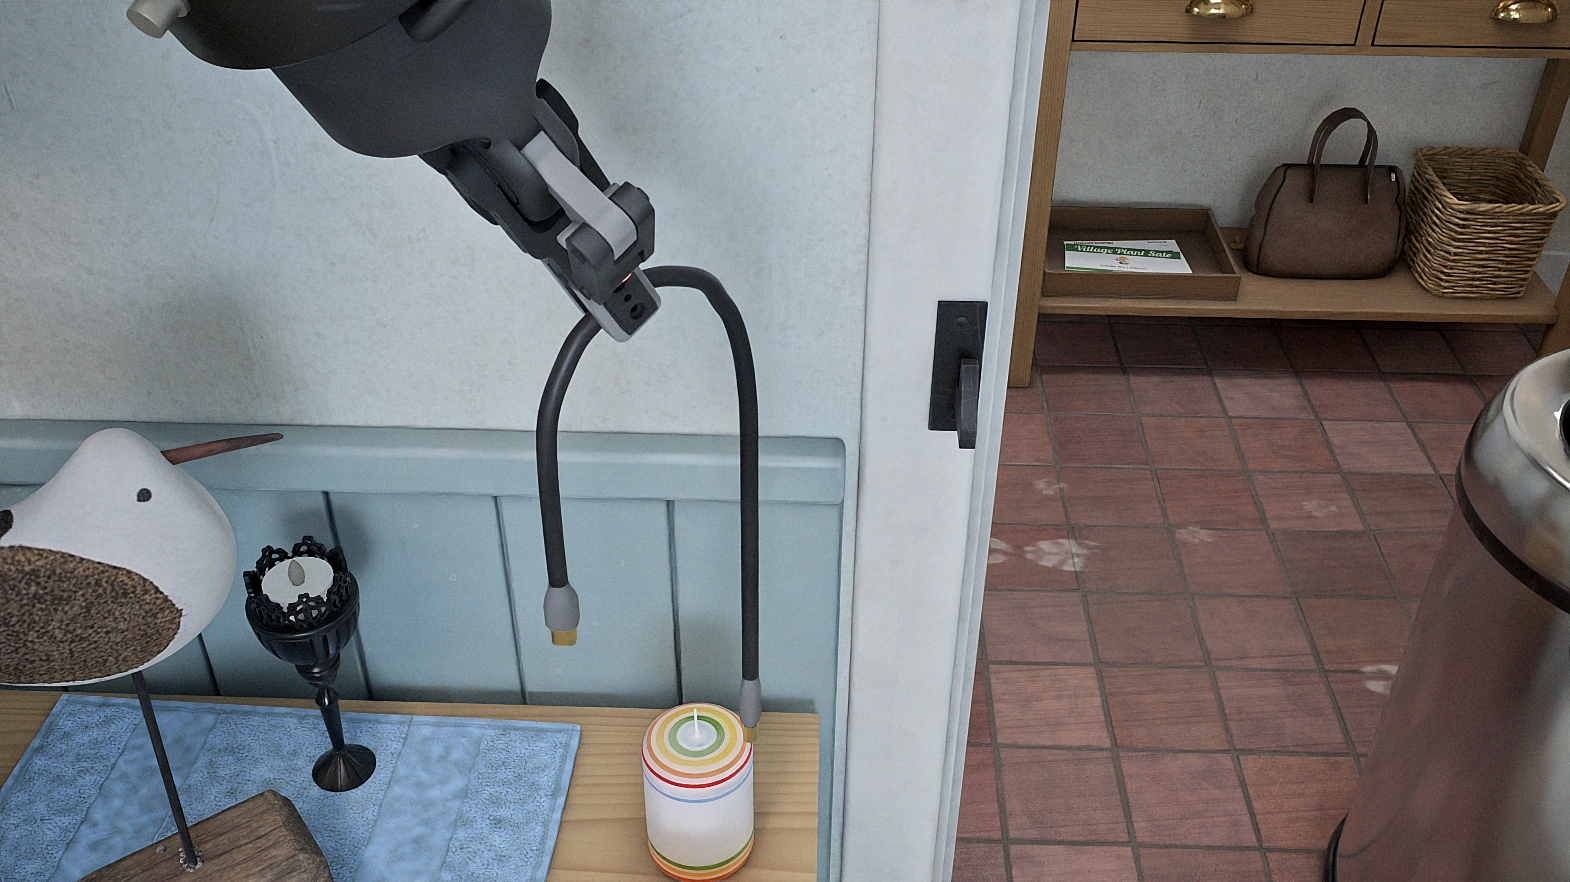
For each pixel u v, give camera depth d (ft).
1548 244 9.273
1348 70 8.662
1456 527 4.692
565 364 1.668
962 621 2.741
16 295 2.396
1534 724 4.446
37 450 2.482
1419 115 8.808
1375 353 9.010
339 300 2.379
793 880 2.460
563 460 2.455
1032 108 2.242
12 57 2.157
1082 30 7.419
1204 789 6.180
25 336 2.442
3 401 2.522
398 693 2.859
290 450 2.466
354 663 2.811
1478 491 4.454
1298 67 8.662
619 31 2.101
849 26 2.084
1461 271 8.327
